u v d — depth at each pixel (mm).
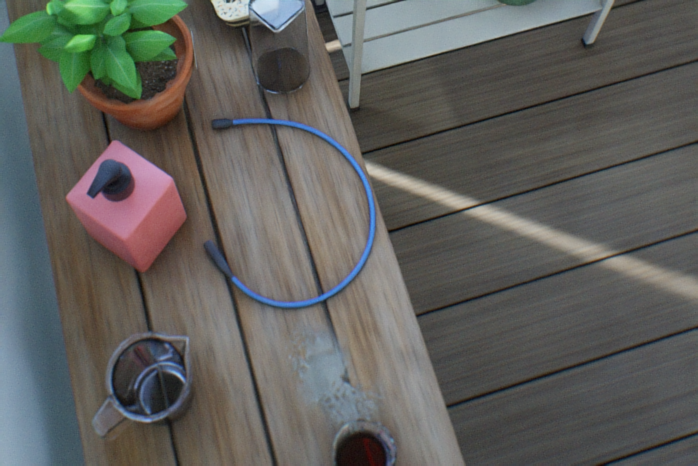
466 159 1980
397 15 1947
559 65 2077
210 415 1065
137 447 1050
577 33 2112
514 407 1767
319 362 1090
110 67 1031
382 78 2061
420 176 1964
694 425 1756
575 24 2122
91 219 1042
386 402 1072
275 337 1102
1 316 1029
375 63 1899
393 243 1902
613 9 2139
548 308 1847
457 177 1963
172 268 1137
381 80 2058
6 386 978
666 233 1914
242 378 1082
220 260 1133
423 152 1987
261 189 1180
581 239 1908
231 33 1275
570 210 1934
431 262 1885
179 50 1160
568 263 1886
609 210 1934
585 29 2116
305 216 1166
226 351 1095
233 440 1053
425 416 1065
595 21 2007
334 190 1180
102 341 1099
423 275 1874
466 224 1920
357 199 1175
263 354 1094
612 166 1984
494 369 1797
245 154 1200
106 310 1114
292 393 1075
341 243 1151
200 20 1284
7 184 1224
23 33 1024
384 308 1117
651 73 2079
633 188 1955
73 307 1116
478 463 1725
